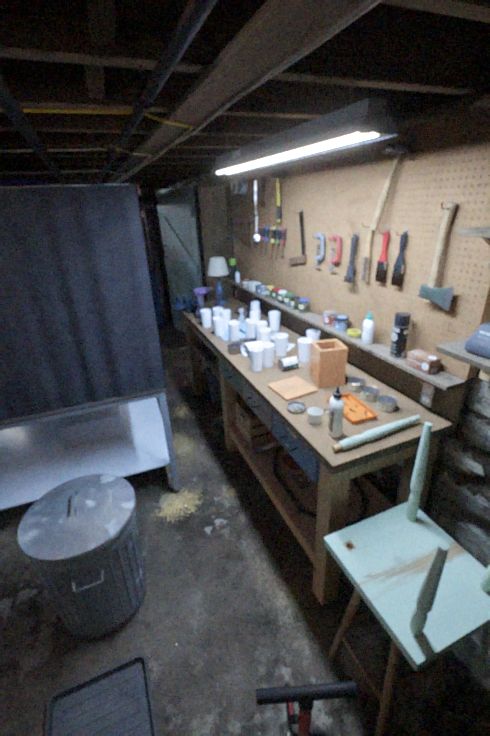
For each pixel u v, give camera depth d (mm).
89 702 1390
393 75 1028
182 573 1864
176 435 2984
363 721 1309
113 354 1854
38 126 1411
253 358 1932
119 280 1732
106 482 1651
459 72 1105
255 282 2898
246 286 3039
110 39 747
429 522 1309
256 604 1705
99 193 1566
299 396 1684
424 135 1323
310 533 1765
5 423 1806
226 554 1954
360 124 890
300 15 583
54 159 2476
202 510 2242
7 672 1496
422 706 1340
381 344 1740
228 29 834
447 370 1434
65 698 1405
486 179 1154
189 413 3289
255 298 2984
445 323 1399
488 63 1132
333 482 1365
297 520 1840
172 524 2153
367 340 1739
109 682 1446
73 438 2497
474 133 1160
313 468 1442
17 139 1709
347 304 1937
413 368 1483
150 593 1775
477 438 1432
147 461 2340
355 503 1925
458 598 1060
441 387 1356
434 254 1346
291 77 943
